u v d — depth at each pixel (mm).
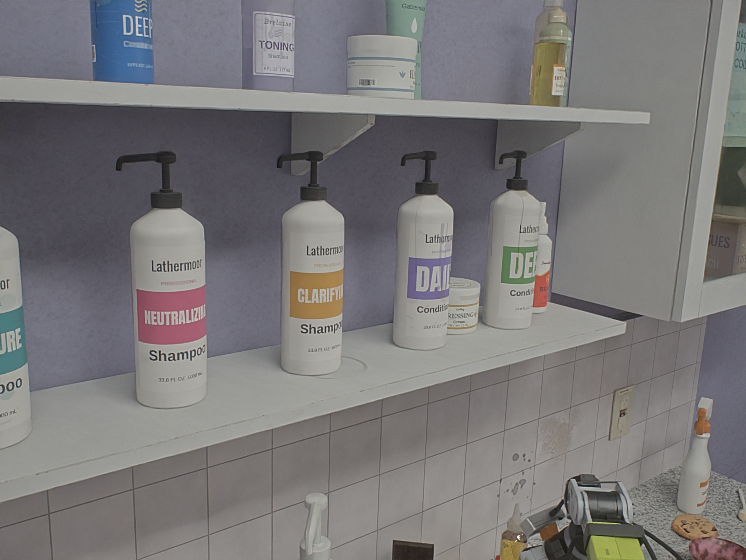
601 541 1015
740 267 1580
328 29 1040
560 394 1563
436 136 1209
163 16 892
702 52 1186
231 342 1041
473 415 1395
